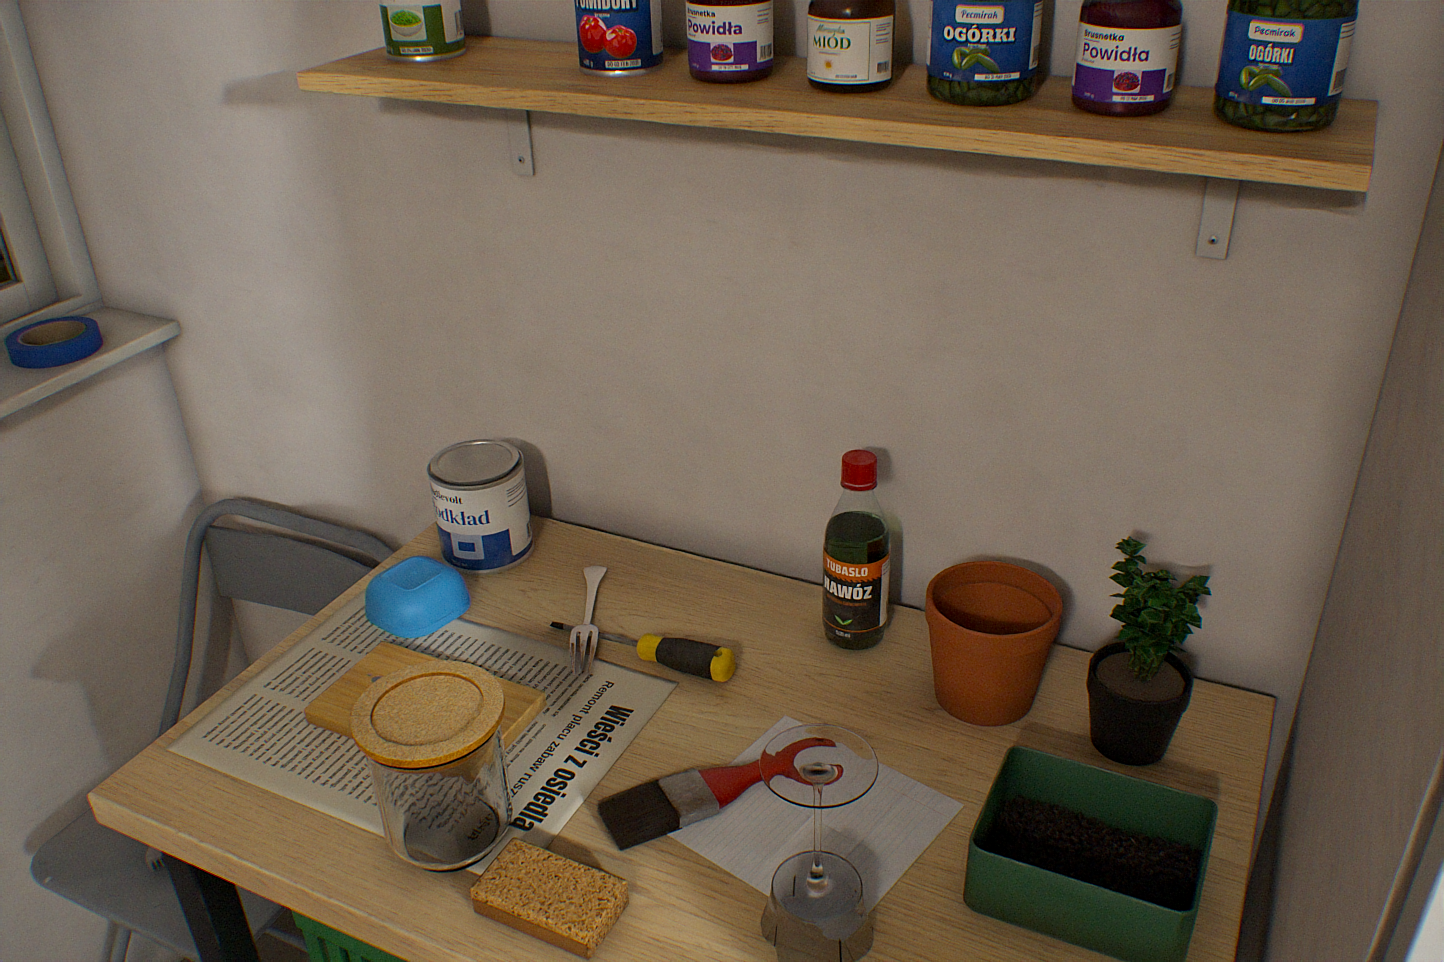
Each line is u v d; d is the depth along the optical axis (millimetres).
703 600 1352
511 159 1313
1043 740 1143
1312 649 1157
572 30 1209
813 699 1203
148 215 1609
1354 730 687
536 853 999
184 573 1754
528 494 1537
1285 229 1005
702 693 1215
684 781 1084
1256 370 1069
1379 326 1008
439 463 1389
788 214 1199
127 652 1773
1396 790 499
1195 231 1038
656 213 1265
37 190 1640
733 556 1435
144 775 1133
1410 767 478
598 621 1323
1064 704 1186
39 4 1518
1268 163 804
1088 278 1098
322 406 1631
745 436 1347
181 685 1775
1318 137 840
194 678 1901
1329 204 982
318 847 1051
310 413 1648
